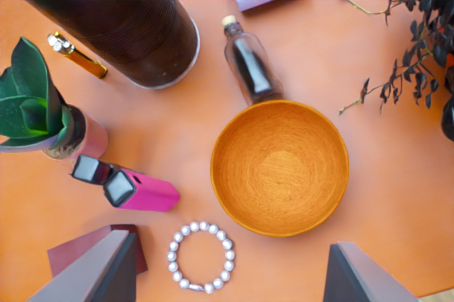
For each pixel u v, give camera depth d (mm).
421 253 337
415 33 281
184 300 382
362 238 352
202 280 381
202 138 410
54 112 335
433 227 338
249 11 424
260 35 415
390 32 380
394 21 381
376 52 380
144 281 396
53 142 342
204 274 382
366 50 383
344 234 356
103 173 334
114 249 83
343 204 361
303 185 364
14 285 435
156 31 344
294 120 358
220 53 423
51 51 484
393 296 70
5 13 520
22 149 312
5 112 339
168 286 389
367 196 357
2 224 455
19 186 458
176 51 387
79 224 428
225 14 431
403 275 337
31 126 329
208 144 407
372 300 70
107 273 76
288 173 371
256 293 366
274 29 412
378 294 70
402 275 337
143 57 362
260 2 401
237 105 407
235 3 430
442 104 355
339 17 396
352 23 392
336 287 86
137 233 405
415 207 345
